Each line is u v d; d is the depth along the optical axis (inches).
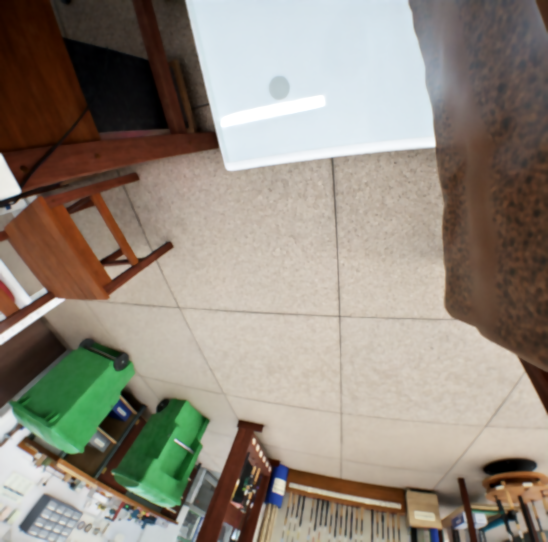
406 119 4.34
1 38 10.80
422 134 4.40
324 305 45.30
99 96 18.73
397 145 4.64
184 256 47.62
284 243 40.25
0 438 67.89
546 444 52.79
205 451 125.10
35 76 12.94
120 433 95.20
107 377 71.67
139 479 62.83
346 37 3.86
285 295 46.39
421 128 4.35
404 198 31.59
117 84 20.32
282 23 3.96
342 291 42.53
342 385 57.81
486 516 70.12
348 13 3.65
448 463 68.95
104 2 26.33
